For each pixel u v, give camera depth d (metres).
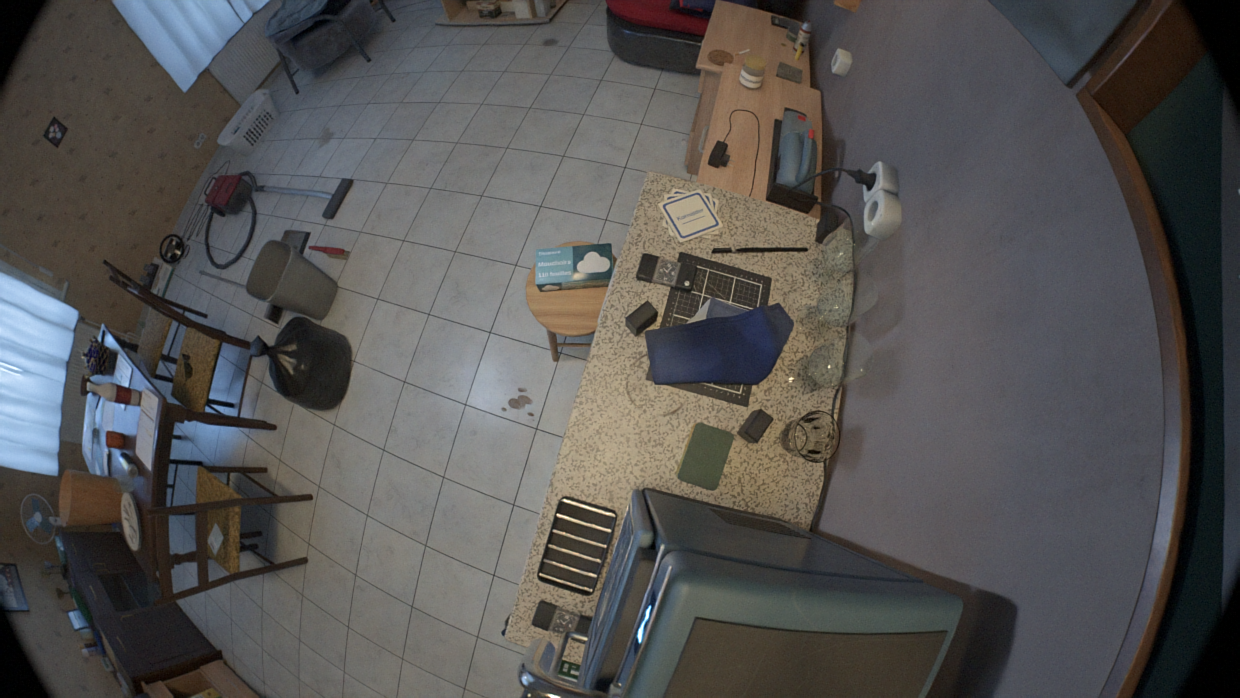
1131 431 0.103
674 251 0.692
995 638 0.161
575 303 1.151
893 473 0.421
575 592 0.539
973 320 0.333
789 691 0.163
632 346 0.652
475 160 1.842
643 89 1.934
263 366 1.611
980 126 0.318
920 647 0.161
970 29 0.293
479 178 1.810
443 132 1.911
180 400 1.108
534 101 1.936
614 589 0.317
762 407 0.621
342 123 2.015
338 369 1.478
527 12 2.058
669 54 1.806
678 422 0.620
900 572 0.252
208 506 0.827
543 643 0.245
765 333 0.618
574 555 0.569
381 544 1.396
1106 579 0.082
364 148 1.928
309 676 1.187
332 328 1.644
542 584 0.561
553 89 1.956
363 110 2.029
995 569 0.201
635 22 1.664
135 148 1.198
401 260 1.714
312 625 1.275
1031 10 0.104
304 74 2.274
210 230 1.896
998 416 0.265
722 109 1.025
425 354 1.596
